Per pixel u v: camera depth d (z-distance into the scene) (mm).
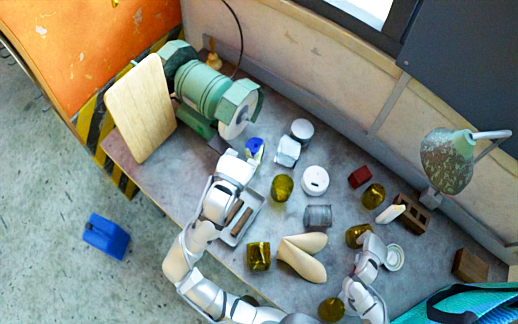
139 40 1207
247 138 1123
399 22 695
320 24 871
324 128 1161
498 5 448
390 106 877
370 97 989
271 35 1097
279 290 876
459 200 969
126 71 1250
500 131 443
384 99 949
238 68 1292
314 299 864
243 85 897
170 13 1270
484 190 841
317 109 1149
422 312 714
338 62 979
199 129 1071
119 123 829
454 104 669
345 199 1025
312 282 890
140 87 822
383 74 879
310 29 954
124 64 1213
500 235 902
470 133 436
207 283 634
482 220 929
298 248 811
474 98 607
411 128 944
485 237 902
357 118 1109
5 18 638
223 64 1301
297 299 864
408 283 883
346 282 680
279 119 1170
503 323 493
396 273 901
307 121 1098
